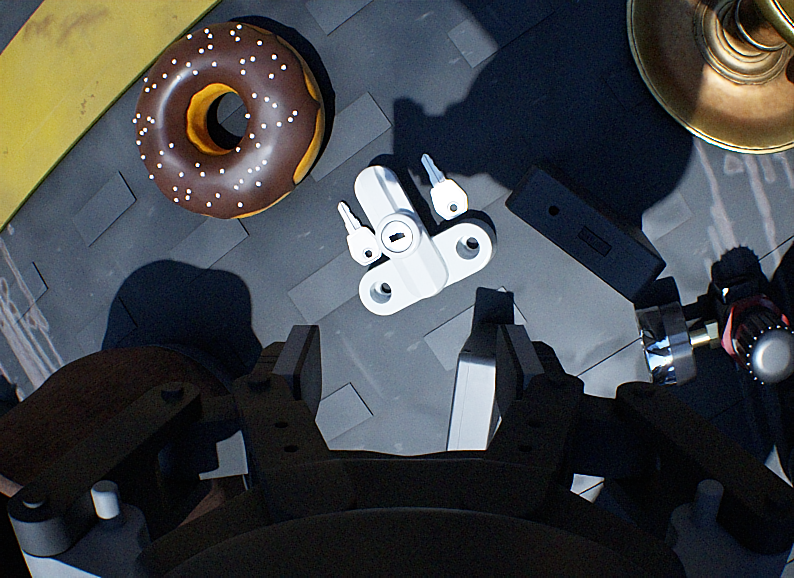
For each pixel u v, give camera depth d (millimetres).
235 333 391
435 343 362
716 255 319
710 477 109
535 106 327
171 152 333
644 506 133
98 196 397
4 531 295
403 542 57
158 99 328
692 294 325
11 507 97
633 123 317
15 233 422
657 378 295
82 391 297
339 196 360
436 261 332
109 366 321
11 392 452
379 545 57
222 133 370
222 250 382
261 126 319
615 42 311
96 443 120
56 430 267
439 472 116
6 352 446
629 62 310
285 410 126
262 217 373
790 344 244
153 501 125
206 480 147
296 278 375
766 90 292
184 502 137
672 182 317
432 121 341
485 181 339
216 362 389
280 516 92
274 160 323
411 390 372
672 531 107
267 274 379
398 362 370
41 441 258
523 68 325
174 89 327
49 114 390
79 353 425
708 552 99
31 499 98
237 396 143
